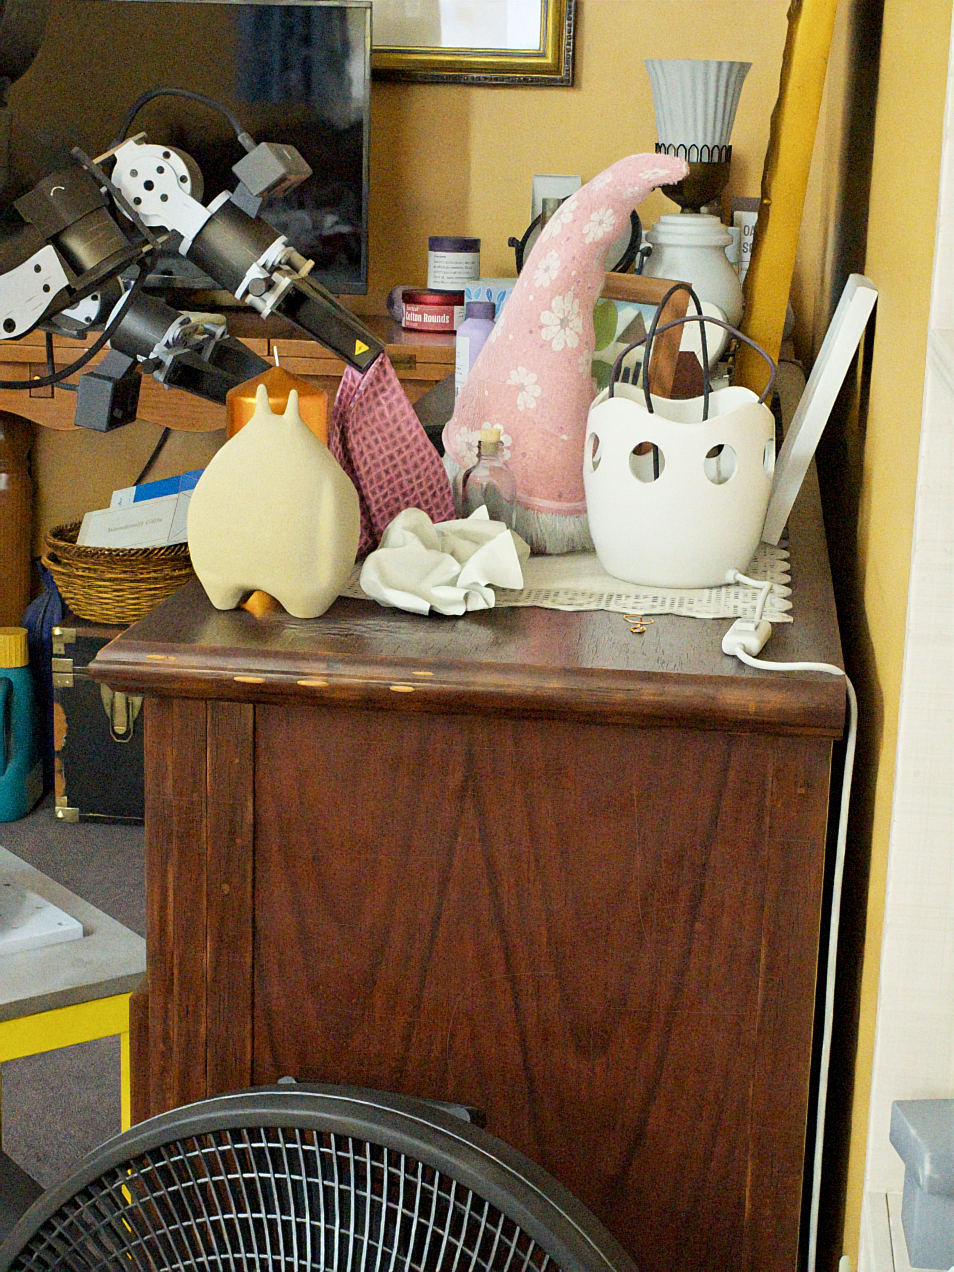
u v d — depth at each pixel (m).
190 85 3.309
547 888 1.384
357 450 1.575
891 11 1.713
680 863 1.369
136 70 3.312
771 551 1.706
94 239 1.503
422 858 1.390
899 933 1.224
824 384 1.689
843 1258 1.371
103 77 3.320
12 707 3.459
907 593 1.203
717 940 1.378
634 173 1.545
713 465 1.636
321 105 3.297
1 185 1.451
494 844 1.382
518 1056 1.413
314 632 1.399
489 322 2.440
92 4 3.297
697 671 1.329
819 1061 1.901
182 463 3.751
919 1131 1.170
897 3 1.635
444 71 3.510
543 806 1.372
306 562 1.405
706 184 2.835
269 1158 1.259
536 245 1.617
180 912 1.414
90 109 3.333
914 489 1.196
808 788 1.343
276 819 1.396
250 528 1.401
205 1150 1.279
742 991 1.383
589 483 1.561
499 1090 1.420
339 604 1.480
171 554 3.373
